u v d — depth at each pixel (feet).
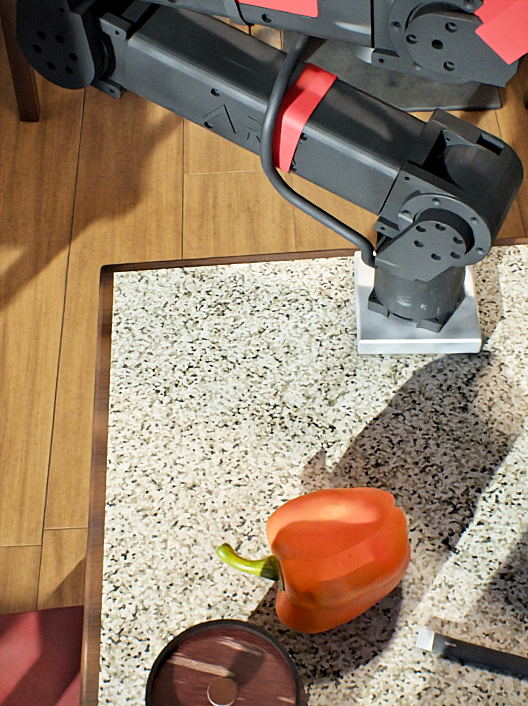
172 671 1.674
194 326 2.491
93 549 2.172
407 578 2.098
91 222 6.016
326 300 2.517
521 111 6.378
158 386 2.396
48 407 5.293
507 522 2.158
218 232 5.925
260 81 2.104
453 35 1.701
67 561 4.797
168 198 6.097
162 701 1.647
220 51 2.125
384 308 2.394
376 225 2.190
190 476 2.256
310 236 5.873
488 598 2.065
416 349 2.394
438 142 2.137
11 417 5.268
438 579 2.093
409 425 2.304
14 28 5.951
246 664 1.675
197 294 2.547
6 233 5.998
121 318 2.515
